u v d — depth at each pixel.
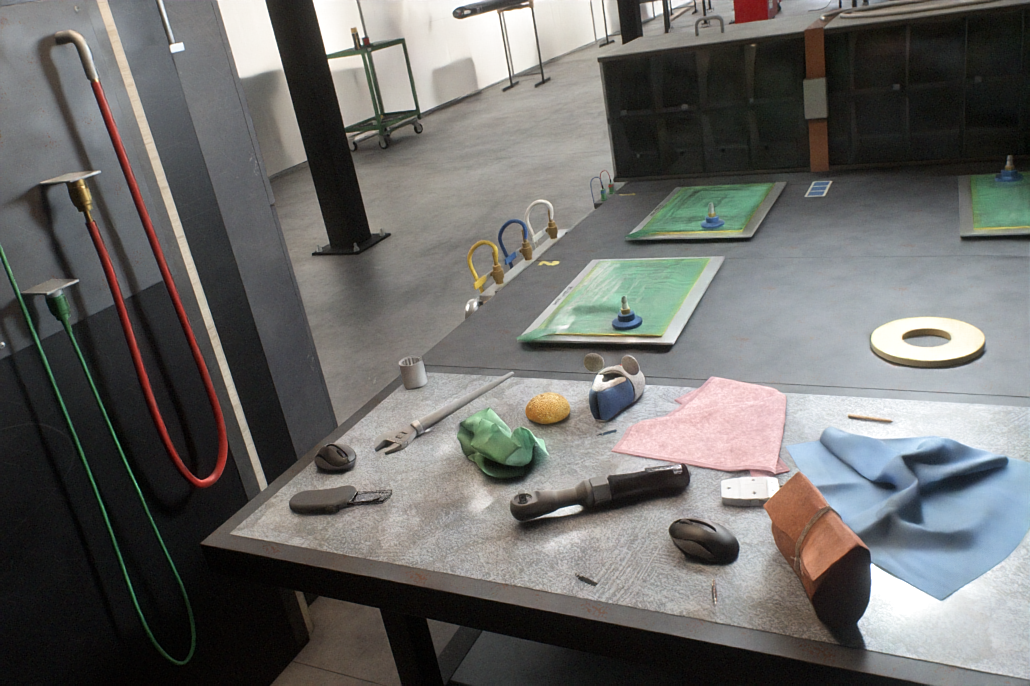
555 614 1.036
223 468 1.710
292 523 1.312
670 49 2.611
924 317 1.549
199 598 1.742
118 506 1.571
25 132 1.394
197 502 1.731
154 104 1.711
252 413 1.965
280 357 2.105
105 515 1.508
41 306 1.426
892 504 1.054
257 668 1.890
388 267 4.664
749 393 1.400
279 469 2.046
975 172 2.301
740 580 1.028
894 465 1.105
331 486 1.392
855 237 2.012
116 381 1.560
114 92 1.534
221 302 1.876
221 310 1.876
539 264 2.229
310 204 6.478
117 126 1.542
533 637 1.068
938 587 0.961
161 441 1.591
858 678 0.881
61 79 1.446
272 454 2.025
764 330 1.642
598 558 1.111
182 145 1.773
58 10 1.438
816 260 1.922
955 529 1.024
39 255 1.421
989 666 0.855
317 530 1.283
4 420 1.383
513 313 1.947
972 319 1.536
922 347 1.448
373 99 7.930
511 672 1.499
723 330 1.673
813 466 1.210
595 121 7.576
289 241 5.560
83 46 1.420
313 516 1.319
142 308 1.604
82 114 1.481
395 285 4.360
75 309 1.480
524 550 1.153
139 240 1.588
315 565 1.205
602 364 1.468
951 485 1.119
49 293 1.367
